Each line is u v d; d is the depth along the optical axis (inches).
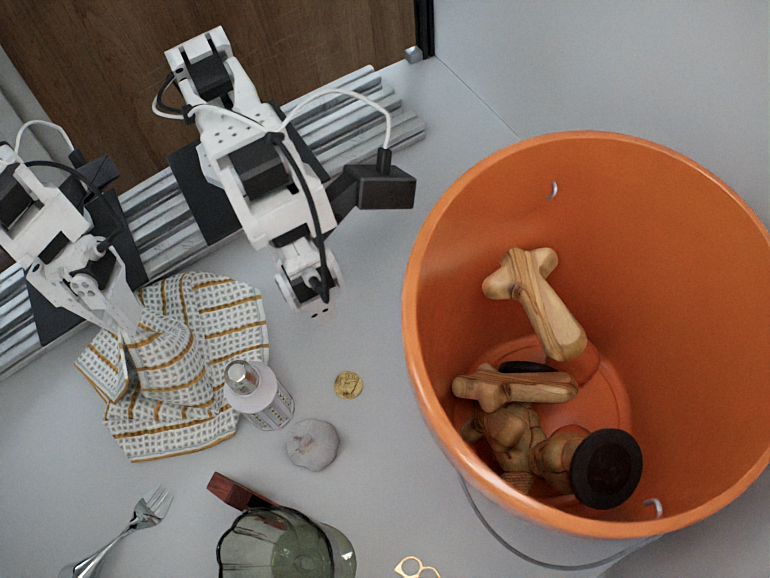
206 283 25.59
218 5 35.71
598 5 17.59
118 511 21.73
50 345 25.11
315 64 45.04
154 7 33.03
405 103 29.86
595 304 20.72
